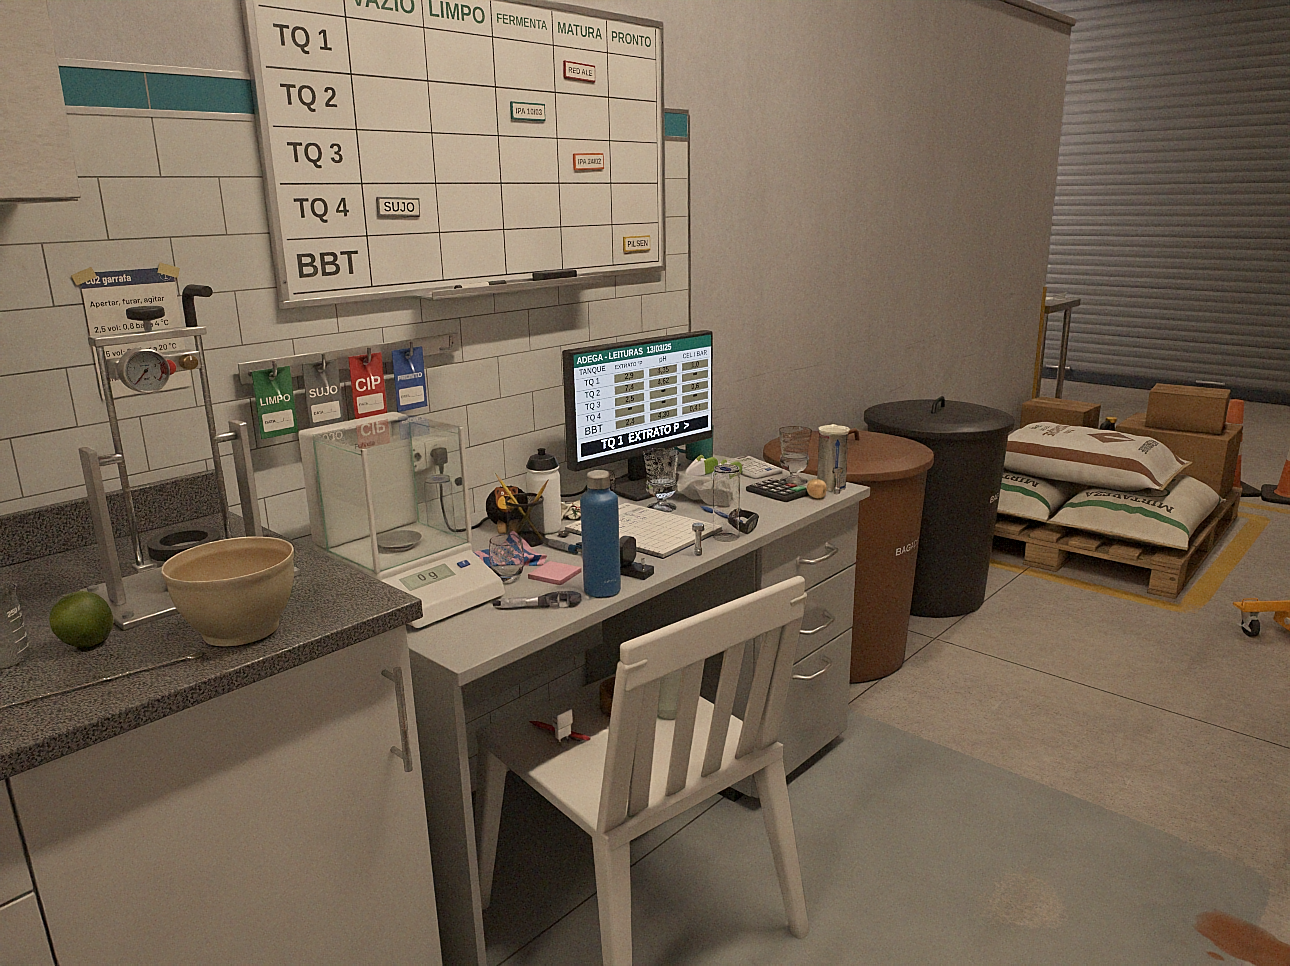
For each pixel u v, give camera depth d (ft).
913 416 10.571
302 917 4.345
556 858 7.005
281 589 3.944
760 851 7.040
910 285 11.841
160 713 3.568
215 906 4.000
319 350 6.062
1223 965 5.884
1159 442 12.581
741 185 8.955
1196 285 22.134
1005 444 10.520
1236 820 7.254
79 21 4.731
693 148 8.353
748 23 8.588
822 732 8.055
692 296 8.726
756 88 8.849
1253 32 20.350
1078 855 6.916
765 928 6.289
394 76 6.032
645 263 8.101
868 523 8.855
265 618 3.931
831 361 10.769
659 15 7.738
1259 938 6.083
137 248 5.141
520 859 7.001
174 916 3.868
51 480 5.039
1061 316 24.387
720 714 5.407
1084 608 11.052
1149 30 21.676
